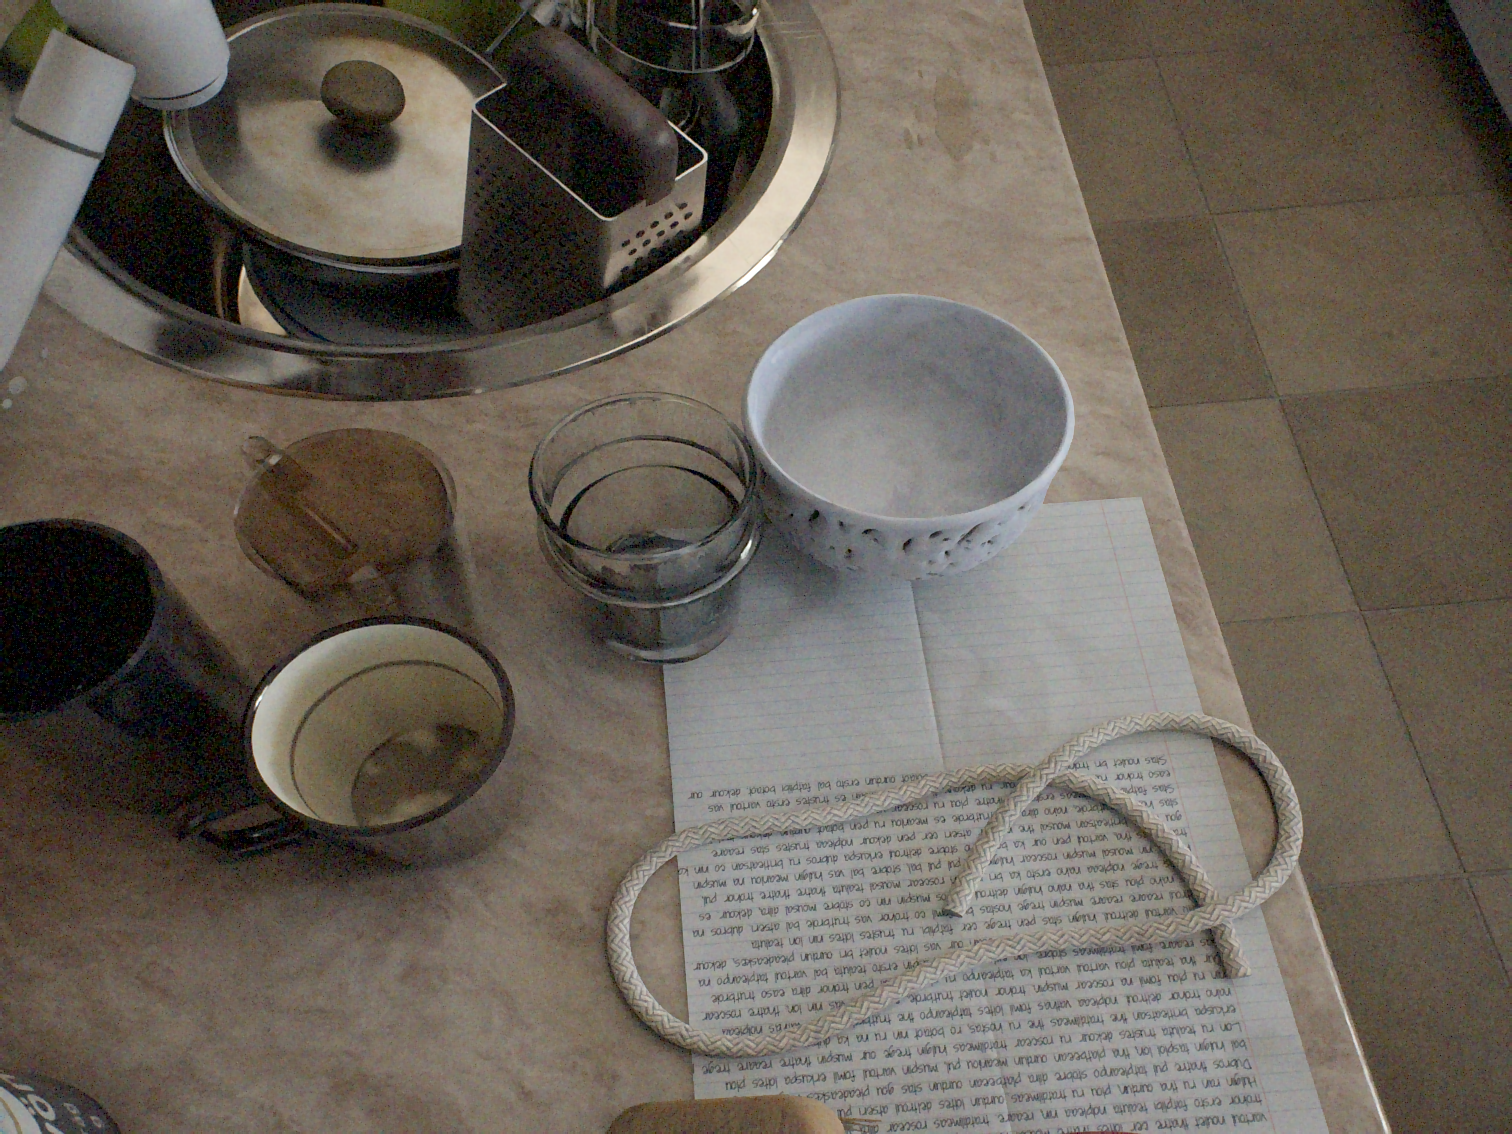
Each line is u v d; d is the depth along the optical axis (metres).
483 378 0.655
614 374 0.660
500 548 0.613
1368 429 1.743
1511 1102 1.360
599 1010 0.517
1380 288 1.853
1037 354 0.559
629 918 0.528
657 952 0.527
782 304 0.681
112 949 0.528
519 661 0.586
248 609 0.598
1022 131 0.738
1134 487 0.629
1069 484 0.630
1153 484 0.630
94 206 0.762
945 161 0.728
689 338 0.671
